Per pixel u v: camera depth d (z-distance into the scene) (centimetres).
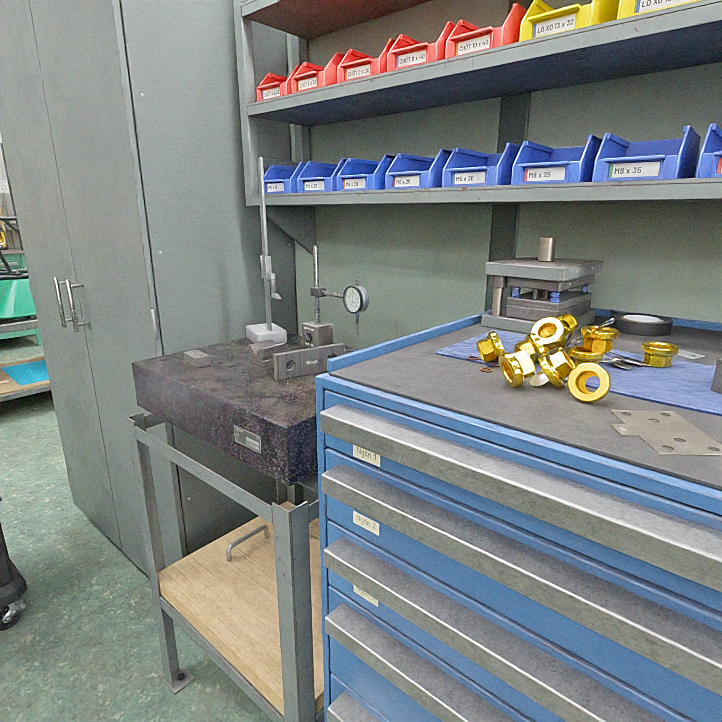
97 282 131.4
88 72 109.0
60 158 129.4
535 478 40.4
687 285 82.5
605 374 47.7
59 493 214.5
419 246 115.7
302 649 81.8
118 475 154.0
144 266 111.9
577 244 92.5
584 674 43.2
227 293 129.2
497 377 56.6
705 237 79.5
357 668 65.8
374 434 49.0
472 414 46.3
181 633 143.3
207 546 129.0
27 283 291.3
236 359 105.1
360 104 102.1
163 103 107.4
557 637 44.2
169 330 118.9
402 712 61.5
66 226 136.9
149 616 149.3
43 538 184.9
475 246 106.3
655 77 79.1
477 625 48.3
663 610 36.9
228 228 125.7
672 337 75.2
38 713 120.3
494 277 79.5
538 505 38.7
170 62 106.8
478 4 94.7
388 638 59.2
